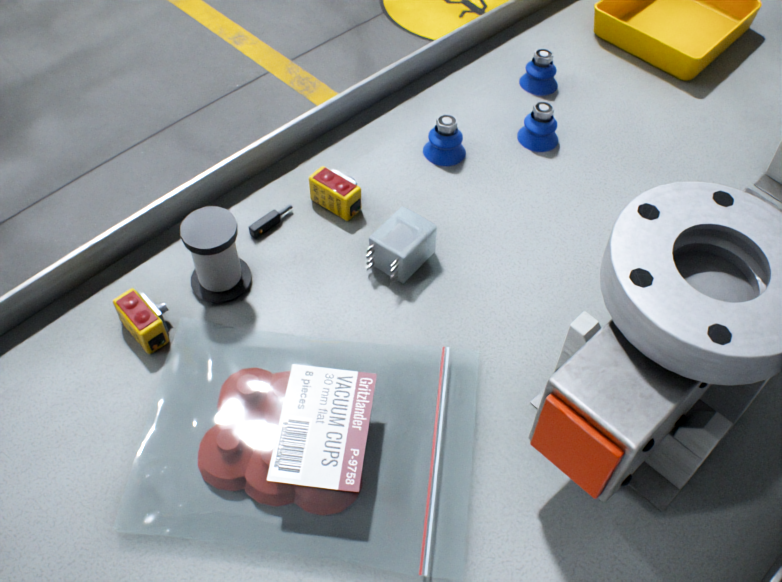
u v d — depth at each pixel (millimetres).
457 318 459
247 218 504
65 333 446
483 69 606
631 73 610
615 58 622
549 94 590
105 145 1857
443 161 537
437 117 569
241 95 1978
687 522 384
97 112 1933
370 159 540
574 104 583
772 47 644
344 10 2226
